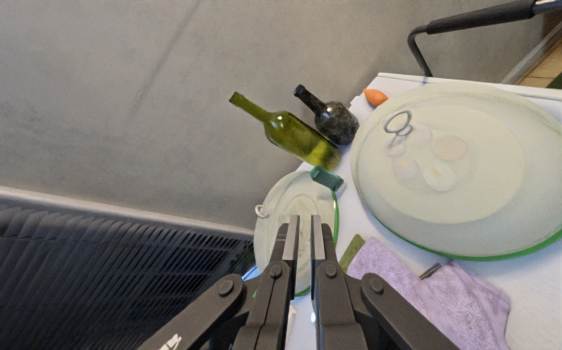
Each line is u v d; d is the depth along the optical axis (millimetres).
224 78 427
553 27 816
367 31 500
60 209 422
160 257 579
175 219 557
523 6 166
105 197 459
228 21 377
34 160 371
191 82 406
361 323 55
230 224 670
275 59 448
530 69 885
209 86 423
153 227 517
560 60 815
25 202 387
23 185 385
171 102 411
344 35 482
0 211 366
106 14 311
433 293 173
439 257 211
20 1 274
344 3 443
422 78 386
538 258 161
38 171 383
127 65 353
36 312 501
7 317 485
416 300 173
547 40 831
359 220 318
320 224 96
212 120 463
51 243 433
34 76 316
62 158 387
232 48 403
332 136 429
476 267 185
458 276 180
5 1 269
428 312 158
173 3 335
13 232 388
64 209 425
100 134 391
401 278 206
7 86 310
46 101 336
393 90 439
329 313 51
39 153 369
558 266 151
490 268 178
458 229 167
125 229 488
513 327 152
